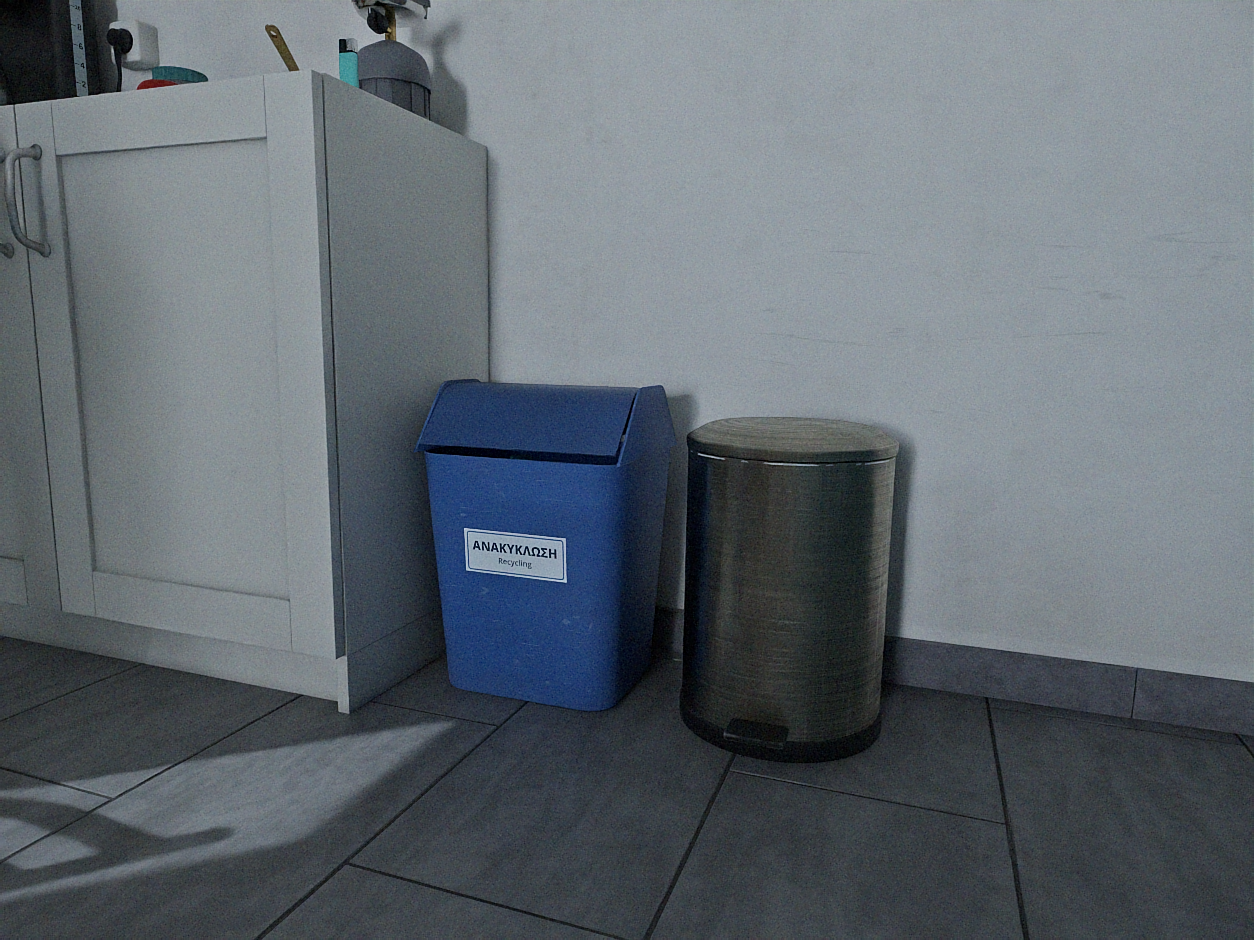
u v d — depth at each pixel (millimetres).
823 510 929
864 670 988
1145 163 1018
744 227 1196
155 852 785
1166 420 1049
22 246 1138
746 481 944
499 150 1310
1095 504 1090
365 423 1072
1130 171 1025
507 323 1347
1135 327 1046
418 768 946
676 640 1314
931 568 1172
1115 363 1059
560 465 1035
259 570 1083
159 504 1128
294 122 958
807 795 903
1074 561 1108
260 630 1087
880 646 1018
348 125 1004
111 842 800
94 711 1077
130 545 1159
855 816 864
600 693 1092
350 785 908
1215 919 715
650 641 1235
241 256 1022
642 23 1205
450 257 1235
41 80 1447
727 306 1220
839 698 972
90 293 1118
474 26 1295
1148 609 1085
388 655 1153
